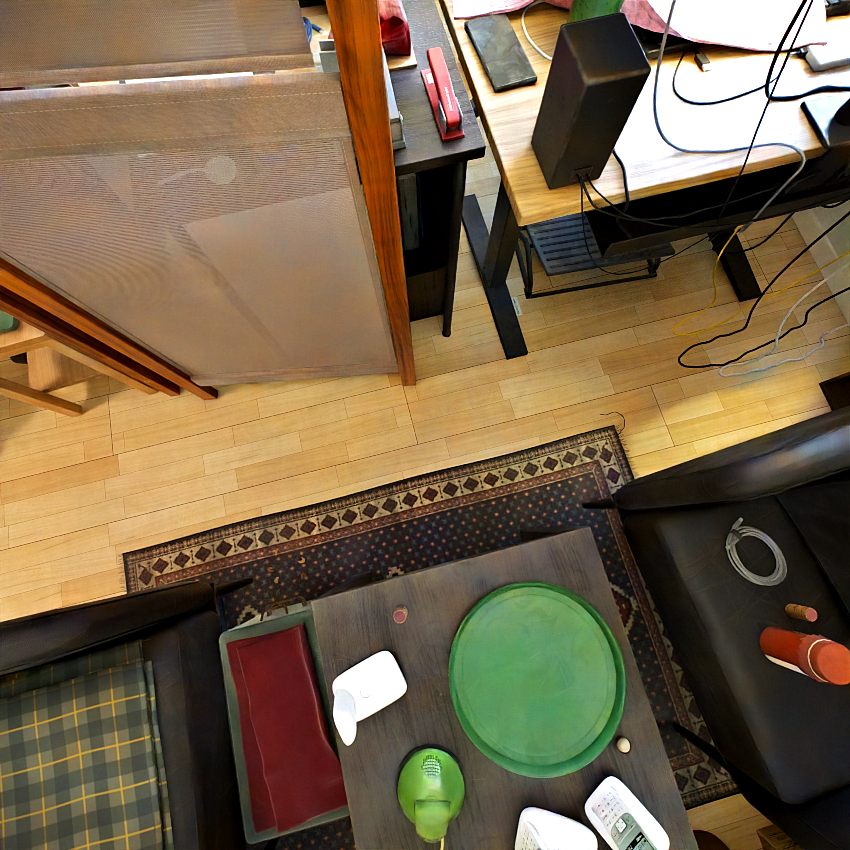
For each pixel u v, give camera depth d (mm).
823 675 676
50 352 1257
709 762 1127
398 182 1131
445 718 759
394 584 811
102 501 1305
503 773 738
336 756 866
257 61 422
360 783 737
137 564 1257
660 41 719
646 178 676
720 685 821
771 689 783
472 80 726
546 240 1356
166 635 823
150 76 427
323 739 878
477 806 728
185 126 476
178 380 1193
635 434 1336
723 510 859
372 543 1264
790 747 762
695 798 1110
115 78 426
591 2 666
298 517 1284
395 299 855
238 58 421
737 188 889
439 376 1386
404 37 691
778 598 821
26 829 733
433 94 711
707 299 1438
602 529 1266
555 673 769
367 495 1297
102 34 395
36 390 1214
